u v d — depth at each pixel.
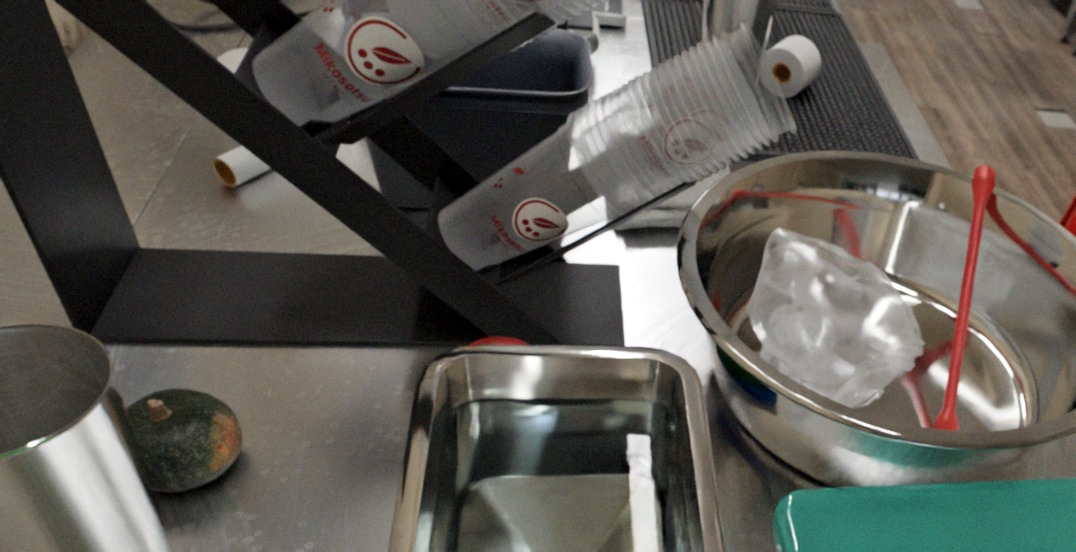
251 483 0.598
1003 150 2.907
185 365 0.661
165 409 0.564
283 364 0.678
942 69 3.294
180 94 0.545
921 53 3.368
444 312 0.743
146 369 0.652
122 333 0.667
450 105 0.757
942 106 3.066
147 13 0.510
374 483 0.615
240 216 0.793
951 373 0.742
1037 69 3.451
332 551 0.573
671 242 0.876
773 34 1.253
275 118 0.565
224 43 1.001
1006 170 2.811
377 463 0.628
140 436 0.553
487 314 0.701
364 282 0.753
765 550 0.631
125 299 0.692
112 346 0.662
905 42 3.418
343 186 0.605
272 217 0.799
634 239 0.869
